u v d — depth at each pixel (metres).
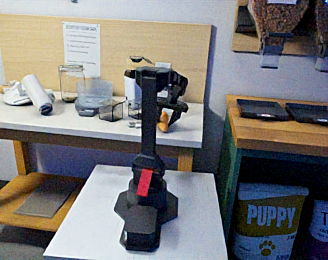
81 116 1.324
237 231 1.454
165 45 1.524
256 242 1.420
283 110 1.275
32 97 1.297
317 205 1.400
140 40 1.533
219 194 1.542
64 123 1.234
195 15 1.470
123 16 1.522
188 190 1.036
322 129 1.142
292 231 1.403
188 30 1.480
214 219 0.895
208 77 1.576
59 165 1.931
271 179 1.729
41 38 1.606
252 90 1.568
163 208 0.905
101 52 1.586
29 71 1.688
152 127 0.822
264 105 1.397
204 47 1.499
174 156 1.216
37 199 1.650
